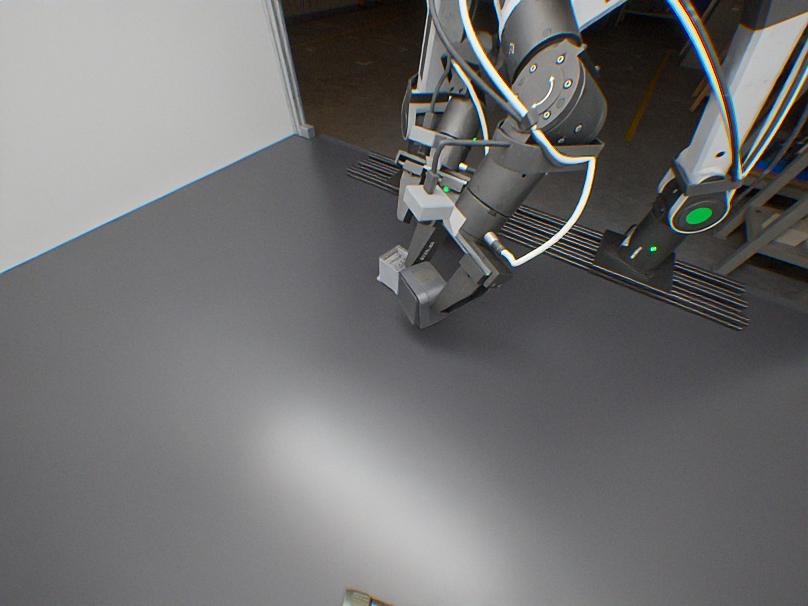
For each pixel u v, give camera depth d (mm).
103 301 479
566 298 516
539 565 300
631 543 313
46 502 317
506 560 302
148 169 611
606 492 341
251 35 656
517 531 316
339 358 432
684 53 4359
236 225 604
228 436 363
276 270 533
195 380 404
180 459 346
